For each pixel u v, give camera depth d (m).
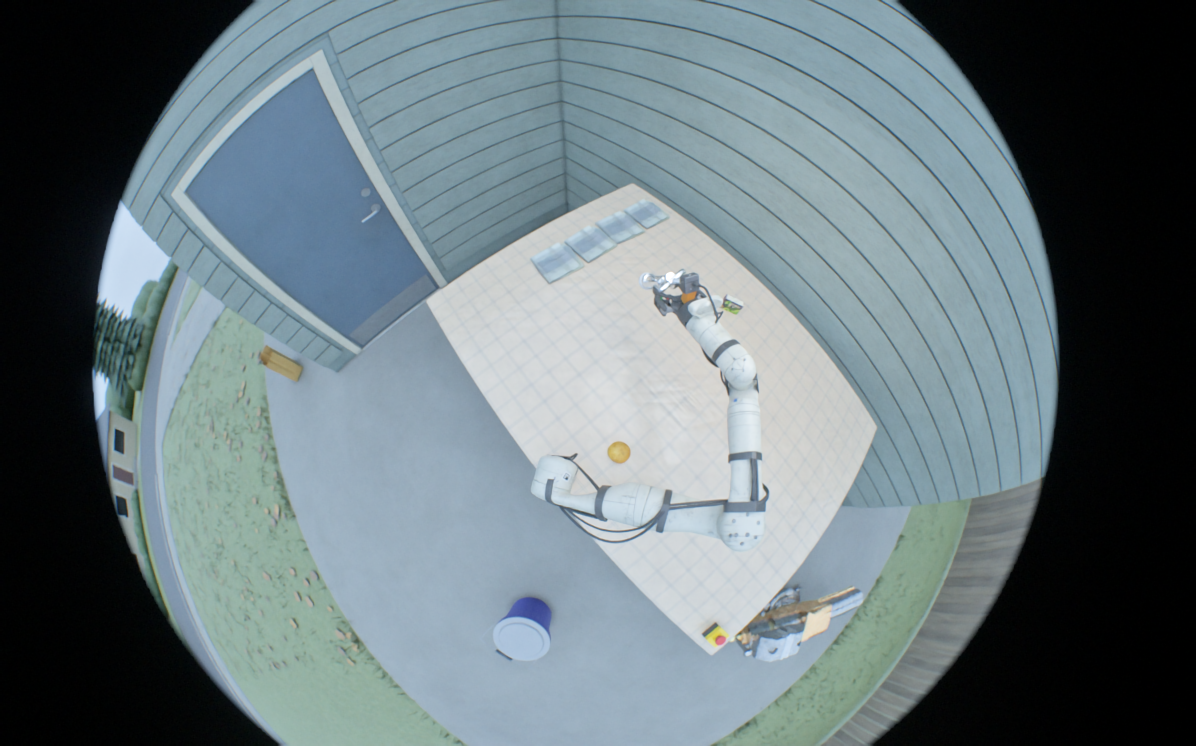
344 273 1.510
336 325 1.734
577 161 1.917
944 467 0.552
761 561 0.743
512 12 0.753
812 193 0.783
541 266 1.187
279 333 1.328
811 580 1.301
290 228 0.989
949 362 0.481
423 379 1.996
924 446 0.692
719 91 0.771
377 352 2.093
